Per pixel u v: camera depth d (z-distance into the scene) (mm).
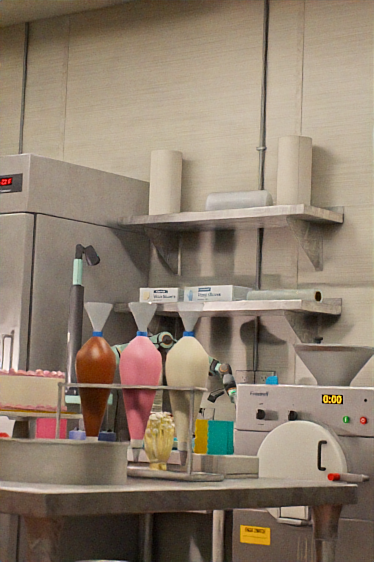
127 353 2794
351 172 5183
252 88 5523
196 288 5375
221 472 2863
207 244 5561
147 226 5497
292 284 5278
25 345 5137
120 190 5600
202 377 2719
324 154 5268
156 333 5502
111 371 2864
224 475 2857
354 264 5123
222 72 5628
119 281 5564
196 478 2655
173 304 5285
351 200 5167
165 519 5514
